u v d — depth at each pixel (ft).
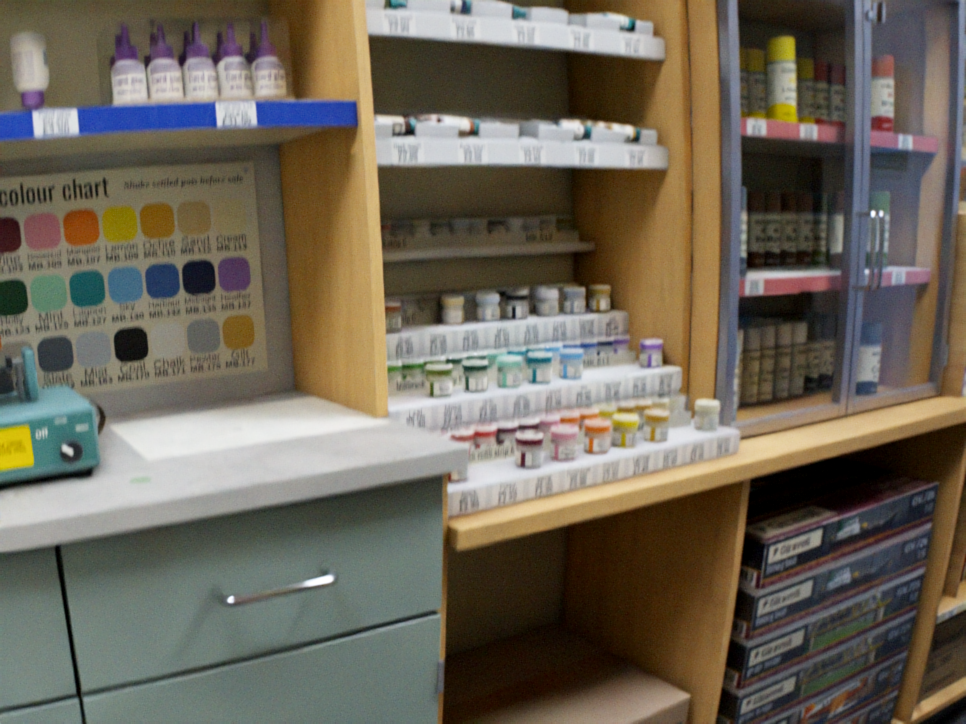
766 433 3.837
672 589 4.061
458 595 4.685
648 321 3.955
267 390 4.049
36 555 2.525
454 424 3.453
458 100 3.970
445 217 4.101
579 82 4.053
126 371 3.790
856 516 3.974
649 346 3.776
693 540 3.882
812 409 3.897
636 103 3.721
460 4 3.147
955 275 4.133
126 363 3.781
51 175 3.480
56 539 2.463
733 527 3.625
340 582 2.877
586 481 3.262
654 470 3.377
